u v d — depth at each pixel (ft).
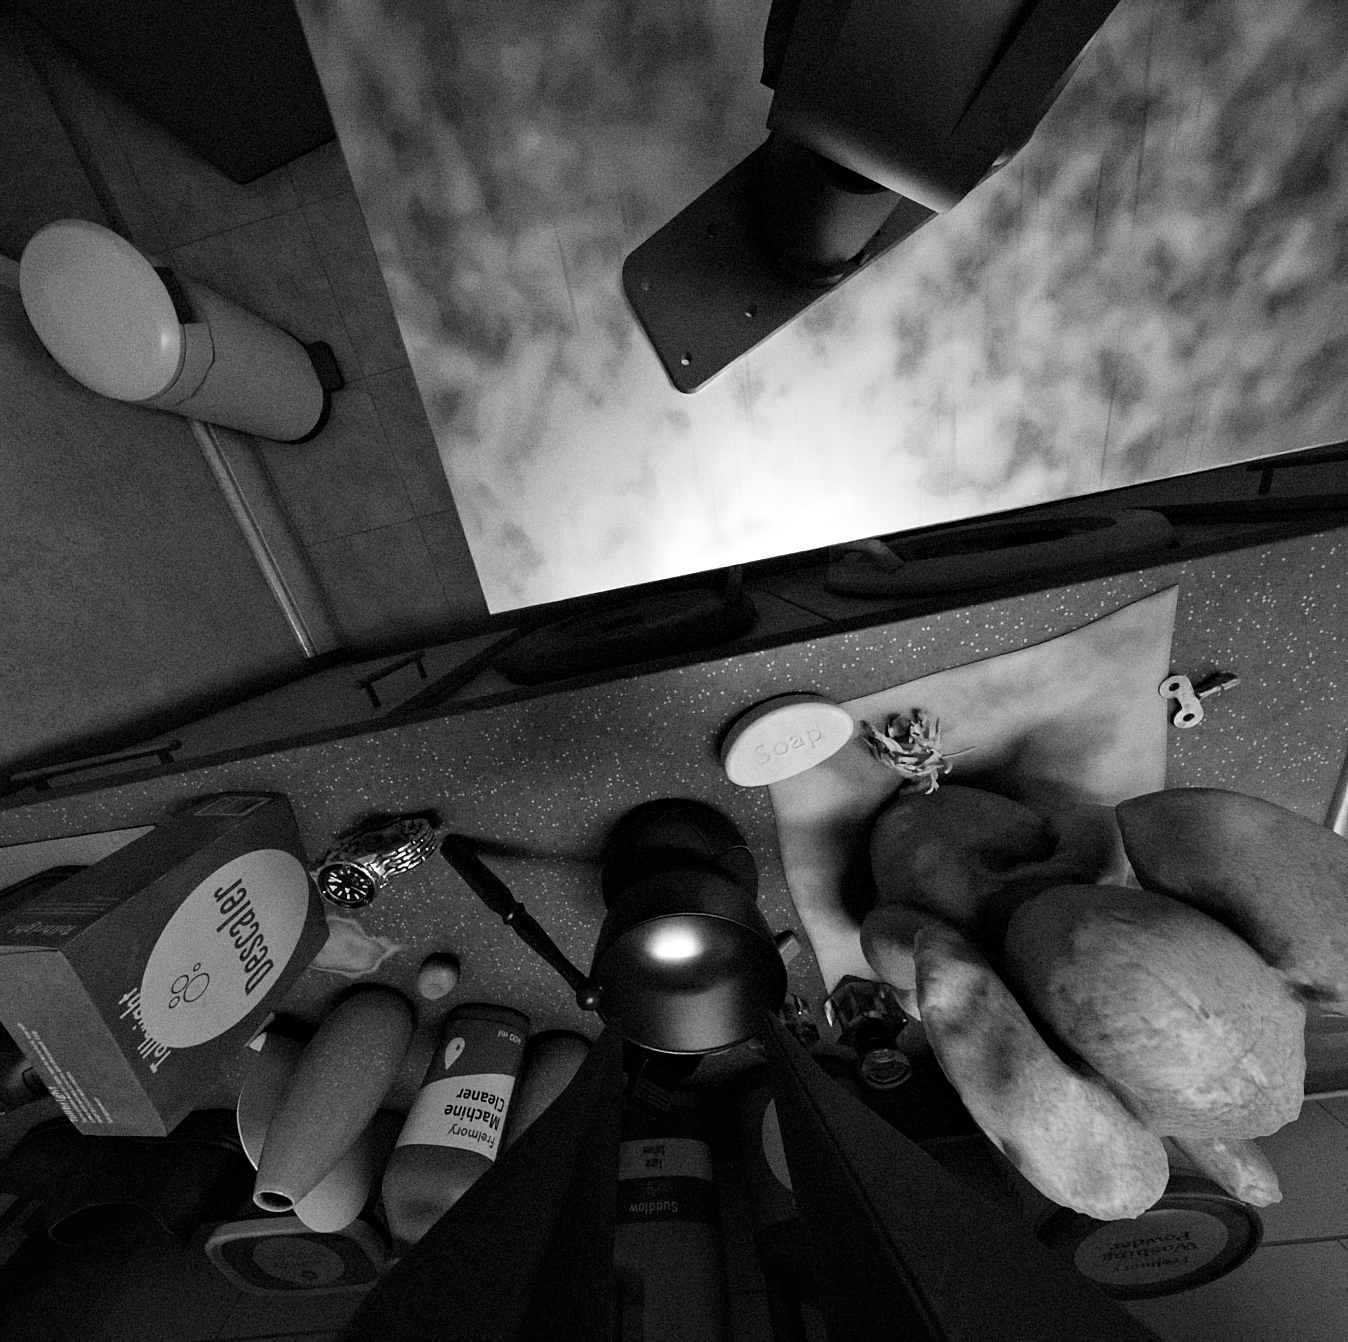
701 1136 1.367
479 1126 1.097
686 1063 1.323
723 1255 1.166
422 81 0.674
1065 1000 0.617
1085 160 0.695
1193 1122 0.534
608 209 0.721
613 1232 0.270
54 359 2.469
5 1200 1.605
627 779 1.109
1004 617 0.966
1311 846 0.610
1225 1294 1.173
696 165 0.702
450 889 1.229
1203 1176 0.976
